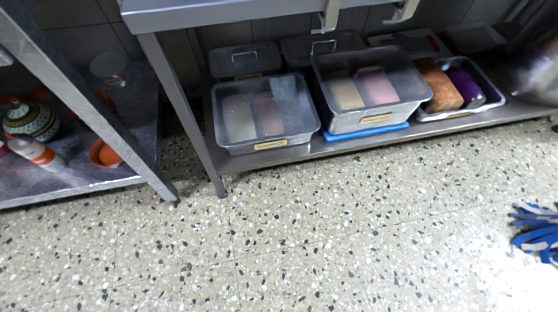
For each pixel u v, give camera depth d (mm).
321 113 929
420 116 935
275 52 1023
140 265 895
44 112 805
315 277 879
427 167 1094
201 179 1062
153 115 914
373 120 850
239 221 975
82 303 839
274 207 1003
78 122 862
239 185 1049
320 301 843
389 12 1146
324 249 925
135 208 998
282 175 1073
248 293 854
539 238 909
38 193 765
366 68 945
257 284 867
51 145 849
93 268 890
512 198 1026
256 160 880
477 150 1137
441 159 1114
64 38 953
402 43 1126
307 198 1022
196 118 1221
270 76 943
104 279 873
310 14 1075
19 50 400
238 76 986
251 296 849
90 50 1009
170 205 1005
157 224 967
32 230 956
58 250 920
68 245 929
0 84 986
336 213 992
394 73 953
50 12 874
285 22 1083
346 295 852
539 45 904
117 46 1017
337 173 1078
